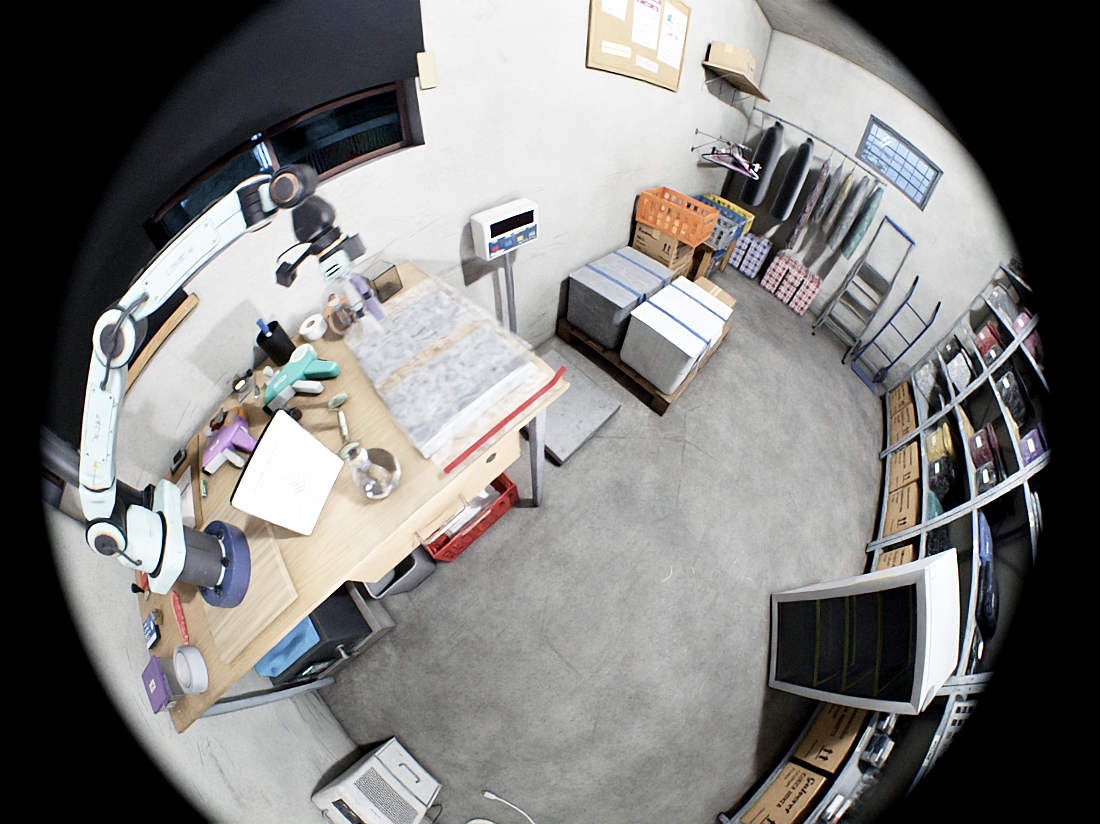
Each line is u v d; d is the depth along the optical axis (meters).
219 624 0.270
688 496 1.326
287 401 0.531
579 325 1.602
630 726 0.833
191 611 0.269
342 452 0.459
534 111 0.647
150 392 0.307
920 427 0.997
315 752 0.493
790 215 1.783
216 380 0.496
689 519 1.273
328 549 0.394
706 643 0.994
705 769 0.666
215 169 0.218
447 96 0.461
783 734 0.675
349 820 0.259
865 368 1.902
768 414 1.565
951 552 0.302
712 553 1.191
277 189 0.152
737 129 1.391
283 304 0.570
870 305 1.587
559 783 0.696
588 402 1.469
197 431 0.495
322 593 0.358
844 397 1.682
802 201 1.585
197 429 0.493
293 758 0.386
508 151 0.729
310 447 0.378
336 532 0.409
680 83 0.788
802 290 1.955
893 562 0.813
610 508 1.302
